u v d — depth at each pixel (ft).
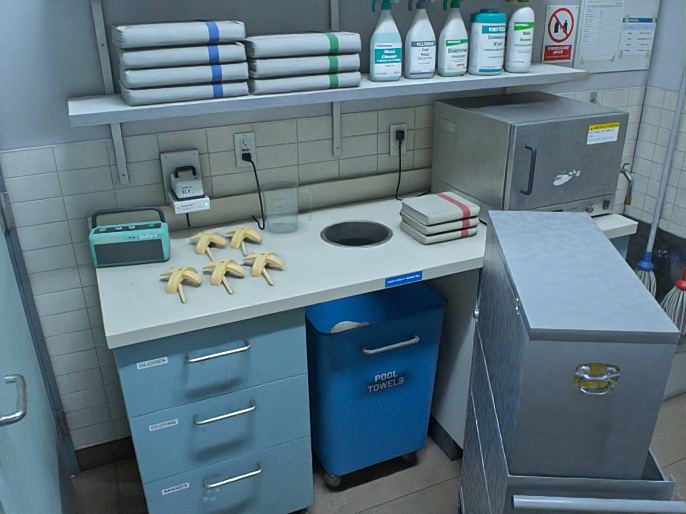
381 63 6.122
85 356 6.800
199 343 5.083
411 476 7.230
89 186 6.121
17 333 5.234
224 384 5.341
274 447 5.855
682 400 8.424
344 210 7.115
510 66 6.741
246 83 5.561
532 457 3.875
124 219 6.327
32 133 5.729
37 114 5.684
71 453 7.150
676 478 7.087
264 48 5.407
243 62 5.433
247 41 5.521
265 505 6.103
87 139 5.954
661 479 3.939
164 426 5.253
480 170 6.501
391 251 6.025
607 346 3.485
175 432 5.325
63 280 6.375
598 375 3.571
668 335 3.420
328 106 6.856
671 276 8.885
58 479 5.828
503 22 6.374
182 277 5.361
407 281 5.643
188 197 6.087
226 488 5.809
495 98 7.142
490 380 4.876
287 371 5.567
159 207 6.433
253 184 6.837
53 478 5.476
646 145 8.895
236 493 5.885
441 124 7.040
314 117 6.821
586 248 4.491
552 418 3.732
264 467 5.901
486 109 6.531
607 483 3.873
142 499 6.932
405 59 6.341
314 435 6.956
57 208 6.074
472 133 6.511
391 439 6.881
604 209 6.760
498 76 6.533
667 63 8.320
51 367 6.645
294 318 5.375
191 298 5.179
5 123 5.600
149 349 4.916
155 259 5.806
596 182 6.573
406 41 6.260
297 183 7.053
